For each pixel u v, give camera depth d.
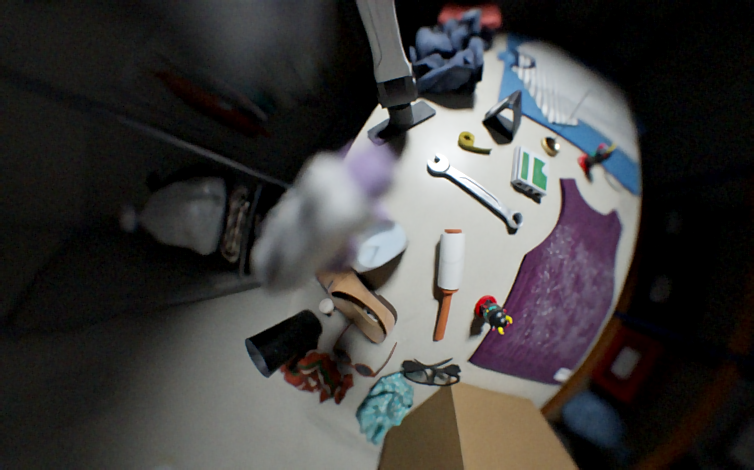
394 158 0.304
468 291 0.246
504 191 0.227
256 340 0.179
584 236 0.137
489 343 0.208
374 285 0.307
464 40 0.170
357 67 1.140
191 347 0.190
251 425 0.134
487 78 0.220
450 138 0.265
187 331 0.215
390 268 0.298
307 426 0.209
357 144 0.336
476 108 0.240
